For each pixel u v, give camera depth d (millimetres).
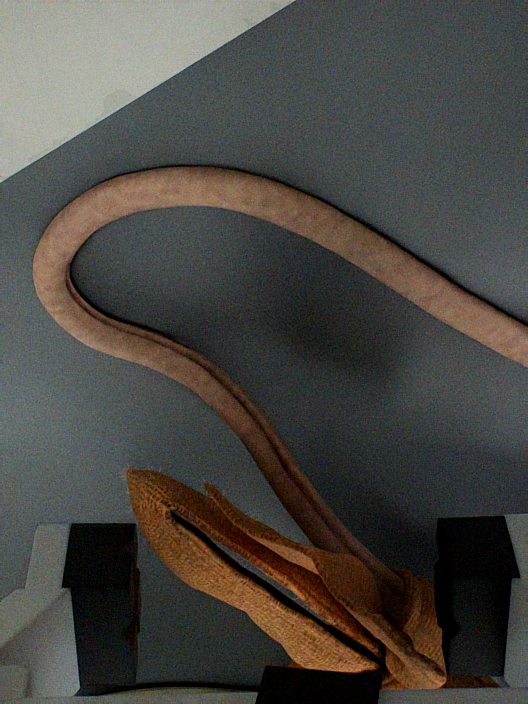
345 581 209
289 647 229
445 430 250
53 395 256
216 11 197
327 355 241
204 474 266
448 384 242
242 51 202
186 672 311
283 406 251
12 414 260
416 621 236
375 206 218
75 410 258
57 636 212
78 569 216
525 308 229
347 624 230
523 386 241
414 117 207
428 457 255
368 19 197
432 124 207
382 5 195
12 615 206
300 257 227
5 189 225
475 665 221
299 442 257
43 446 265
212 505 224
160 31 200
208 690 310
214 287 233
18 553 289
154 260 231
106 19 200
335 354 241
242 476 265
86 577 214
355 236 217
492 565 215
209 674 310
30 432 263
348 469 260
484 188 214
